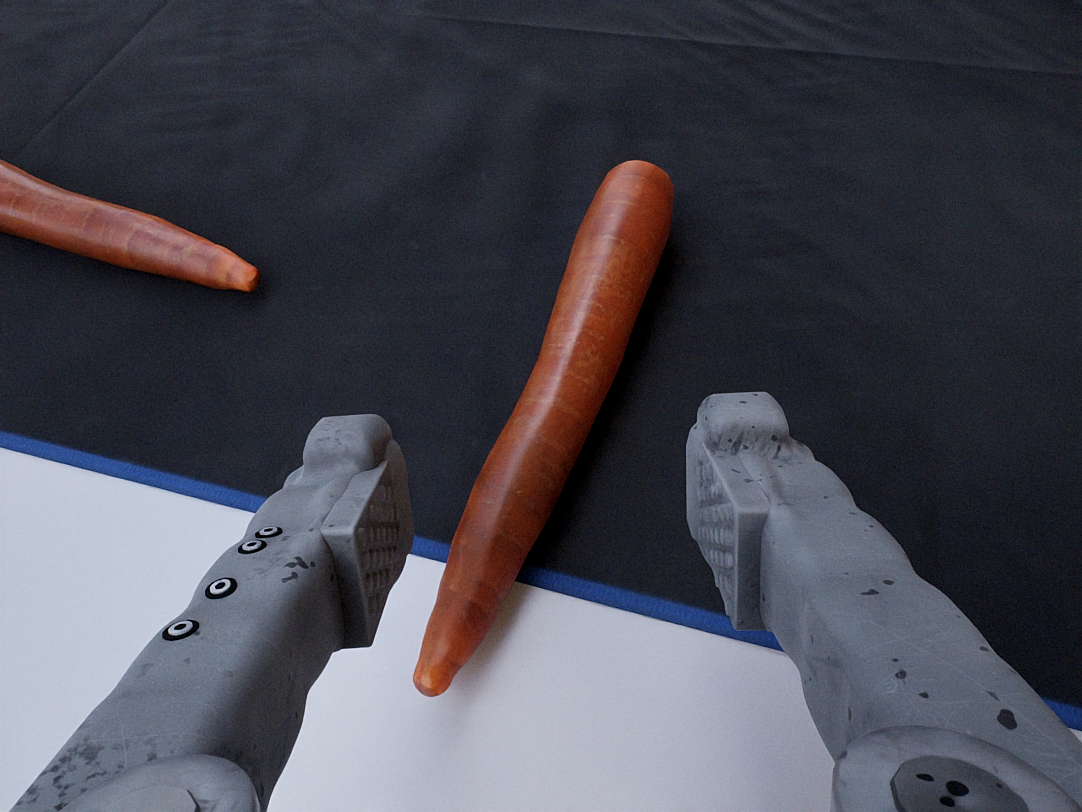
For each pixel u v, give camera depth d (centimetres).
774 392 20.8
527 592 18.1
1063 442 19.3
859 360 21.2
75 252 24.7
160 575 19.1
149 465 20.9
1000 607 17.1
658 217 21.7
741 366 21.3
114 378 22.7
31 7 35.9
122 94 31.3
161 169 28.3
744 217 24.7
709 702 16.4
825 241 23.8
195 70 31.9
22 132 30.2
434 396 21.5
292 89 30.6
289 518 11.8
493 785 15.8
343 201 26.5
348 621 11.3
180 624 8.7
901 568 9.2
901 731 6.1
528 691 16.8
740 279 23.2
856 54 29.2
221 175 27.8
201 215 26.6
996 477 18.9
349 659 17.5
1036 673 16.2
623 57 30.3
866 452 19.5
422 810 15.7
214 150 28.7
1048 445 19.3
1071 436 19.4
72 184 28.1
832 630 8.1
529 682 16.9
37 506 20.5
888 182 25.1
